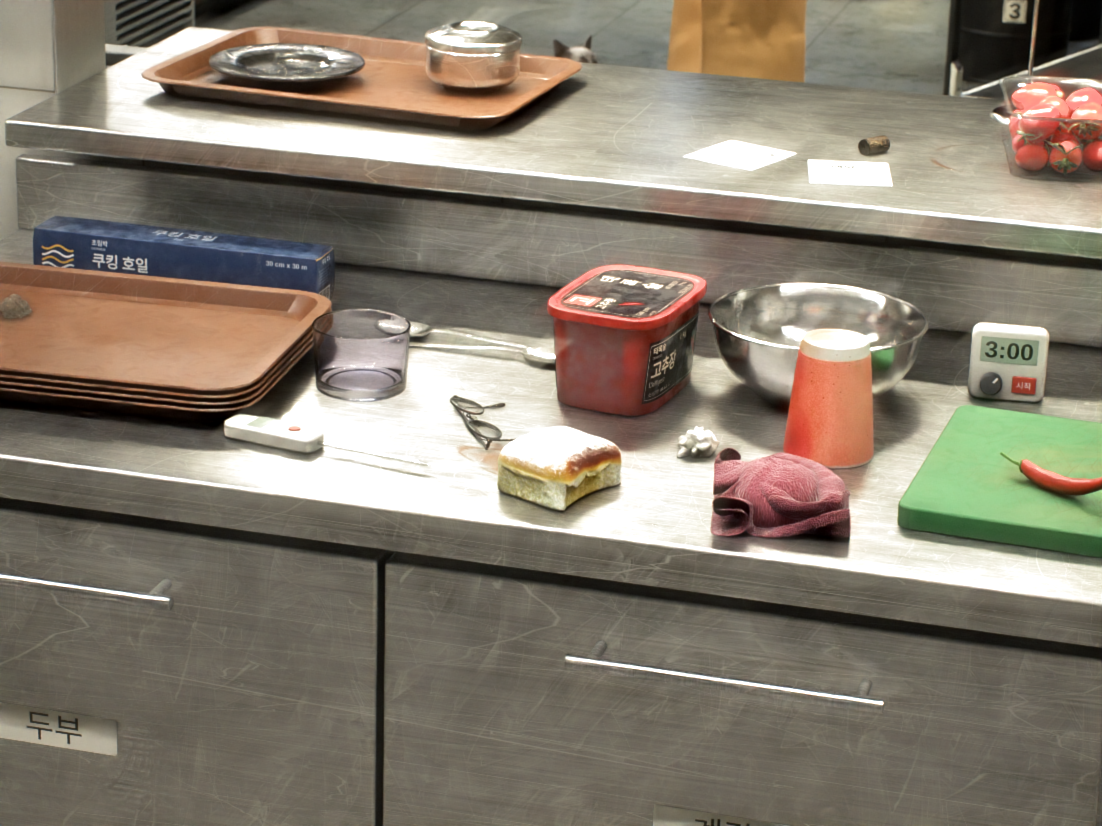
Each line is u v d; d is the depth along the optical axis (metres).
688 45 6.689
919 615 2.232
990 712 2.249
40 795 2.526
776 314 2.678
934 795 2.285
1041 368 2.601
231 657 2.425
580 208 2.898
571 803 2.380
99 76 3.092
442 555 2.331
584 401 2.562
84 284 2.773
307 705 2.420
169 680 2.450
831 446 2.435
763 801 2.330
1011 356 2.602
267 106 2.976
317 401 2.567
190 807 2.486
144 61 3.166
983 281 2.784
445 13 8.263
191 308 2.744
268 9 8.245
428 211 2.921
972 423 2.502
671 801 2.353
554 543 2.299
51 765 2.512
